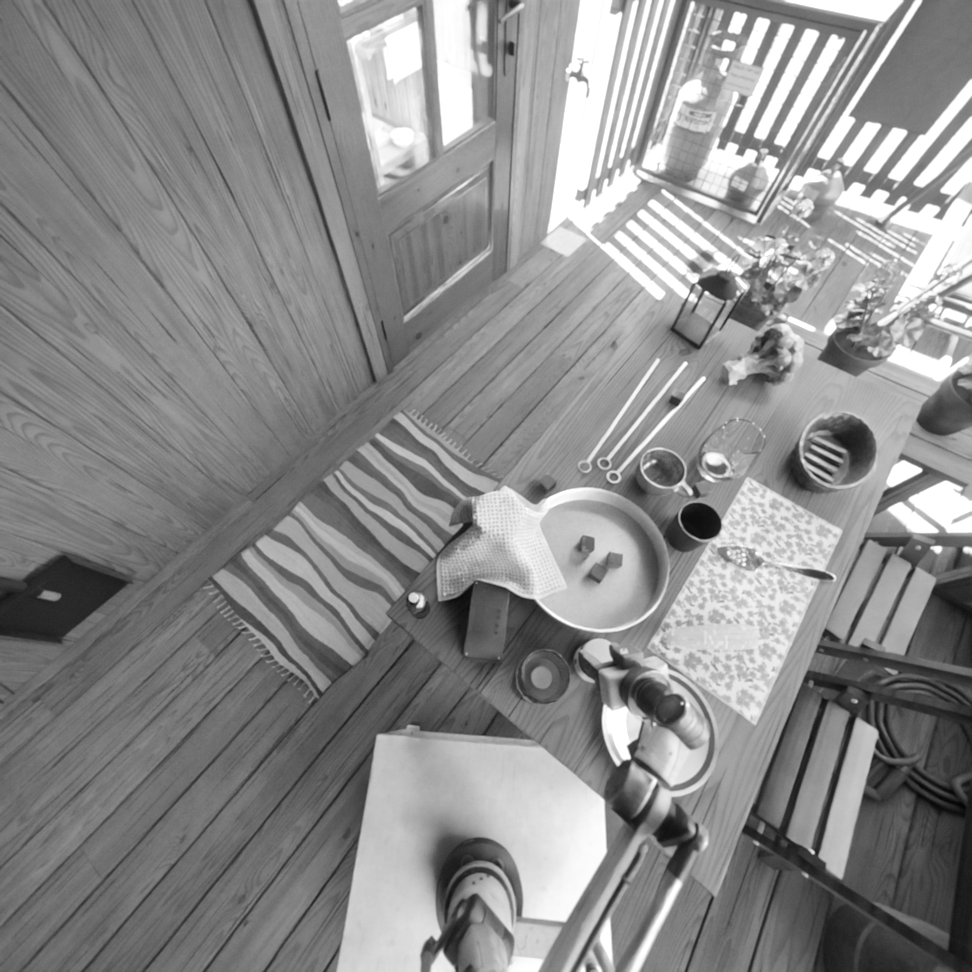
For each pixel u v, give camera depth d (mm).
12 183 869
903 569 1238
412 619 875
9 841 1321
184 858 1295
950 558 1620
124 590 1599
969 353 2183
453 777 917
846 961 1149
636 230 2617
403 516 1773
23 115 839
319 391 1826
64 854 1305
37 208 909
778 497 998
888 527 1770
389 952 801
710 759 753
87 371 1123
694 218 2672
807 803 995
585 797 903
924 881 1291
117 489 1360
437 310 2130
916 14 2147
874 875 1293
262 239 1282
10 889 1276
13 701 1479
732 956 1213
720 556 935
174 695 1482
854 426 1031
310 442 1934
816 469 1011
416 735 1256
